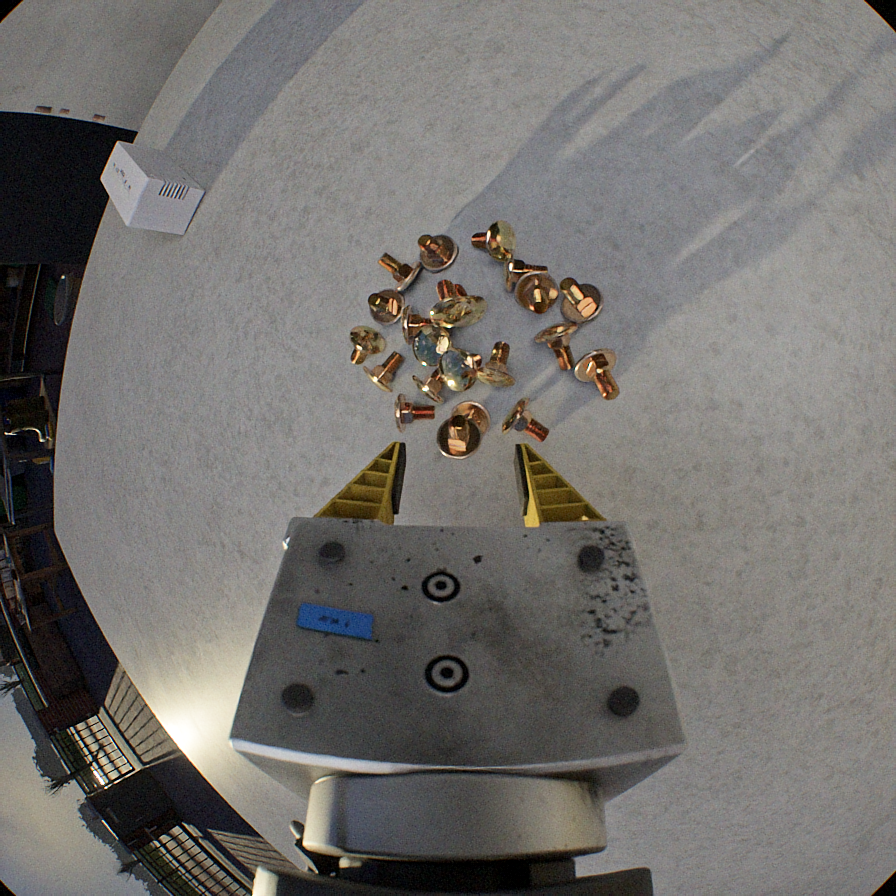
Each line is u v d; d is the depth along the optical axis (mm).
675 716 67
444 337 203
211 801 2591
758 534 167
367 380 247
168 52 346
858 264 125
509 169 194
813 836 141
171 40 332
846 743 140
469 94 194
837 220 126
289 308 267
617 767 63
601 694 73
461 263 213
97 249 413
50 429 2192
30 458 1820
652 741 63
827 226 129
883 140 94
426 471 238
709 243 160
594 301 182
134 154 270
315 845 57
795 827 150
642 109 158
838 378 141
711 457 174
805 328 145
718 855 178
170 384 341
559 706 72
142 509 399
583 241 185
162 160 300
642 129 161
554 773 62
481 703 73
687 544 184
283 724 68
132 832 2899
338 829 56
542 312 182
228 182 283
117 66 303
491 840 51
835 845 127
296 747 64
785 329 150
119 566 464
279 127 255
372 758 64
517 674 78
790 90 116
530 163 189
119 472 418
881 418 131
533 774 62
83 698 3916
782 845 153
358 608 90
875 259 119
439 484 236
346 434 259
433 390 218
